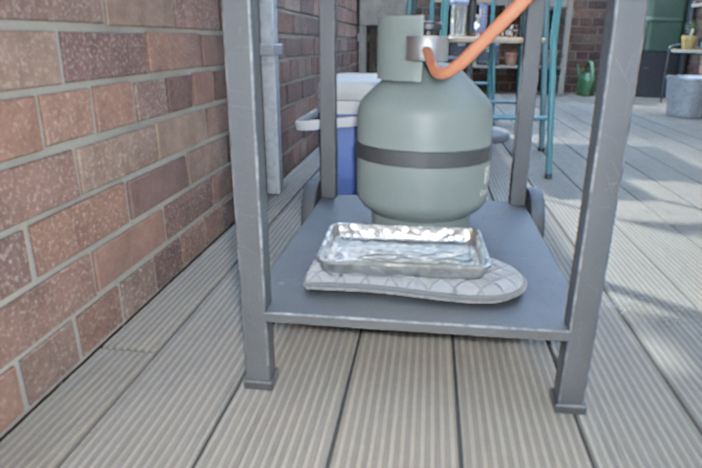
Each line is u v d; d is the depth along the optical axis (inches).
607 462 23.79
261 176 25.52
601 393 28.58
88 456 23.91
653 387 29.04
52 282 27.93
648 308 37.84
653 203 63.05
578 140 103.91
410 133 34.13
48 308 27.70
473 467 23.57
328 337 33.96
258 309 27.30
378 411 27.17
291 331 34.64
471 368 30.83
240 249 26.36
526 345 33.19
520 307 27.92
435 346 33.05
